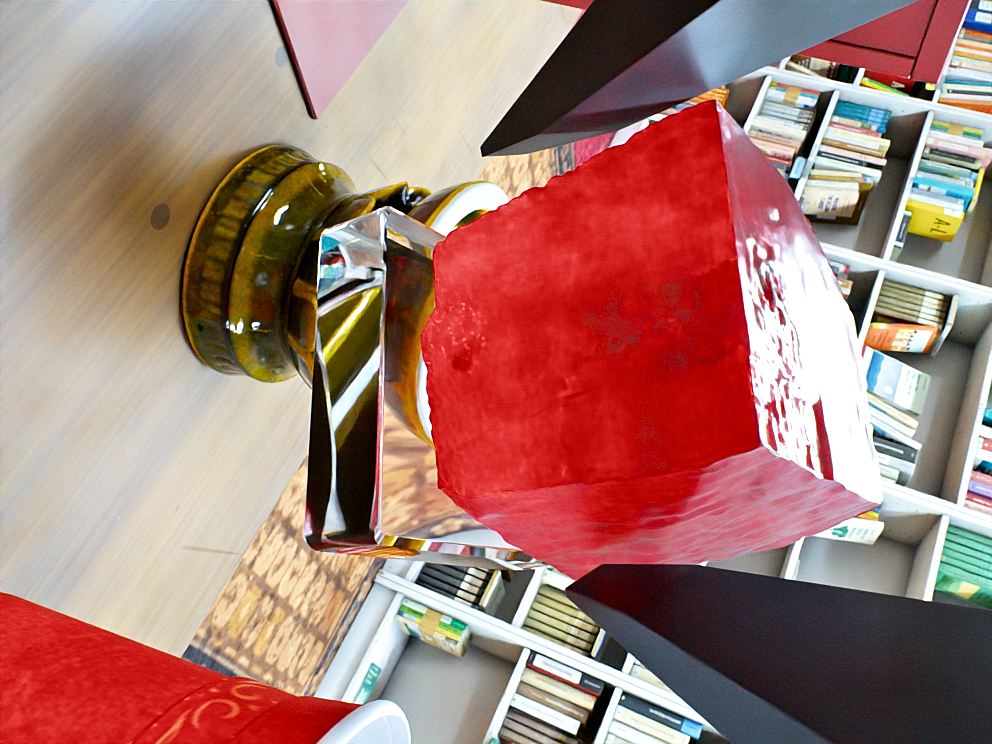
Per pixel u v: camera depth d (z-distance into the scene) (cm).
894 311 300.0
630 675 244.1
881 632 11.6
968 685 10.3
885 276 307.0
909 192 321.8
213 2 22.0
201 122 23.0
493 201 25.0
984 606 259.7
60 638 15.6
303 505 205.8
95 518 24.0
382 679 265.9
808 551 282.8
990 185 354.0
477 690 268.7
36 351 20.4
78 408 22.2
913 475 293.2
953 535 258.4
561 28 44.2
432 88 33.9
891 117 351.3
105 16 19.2
